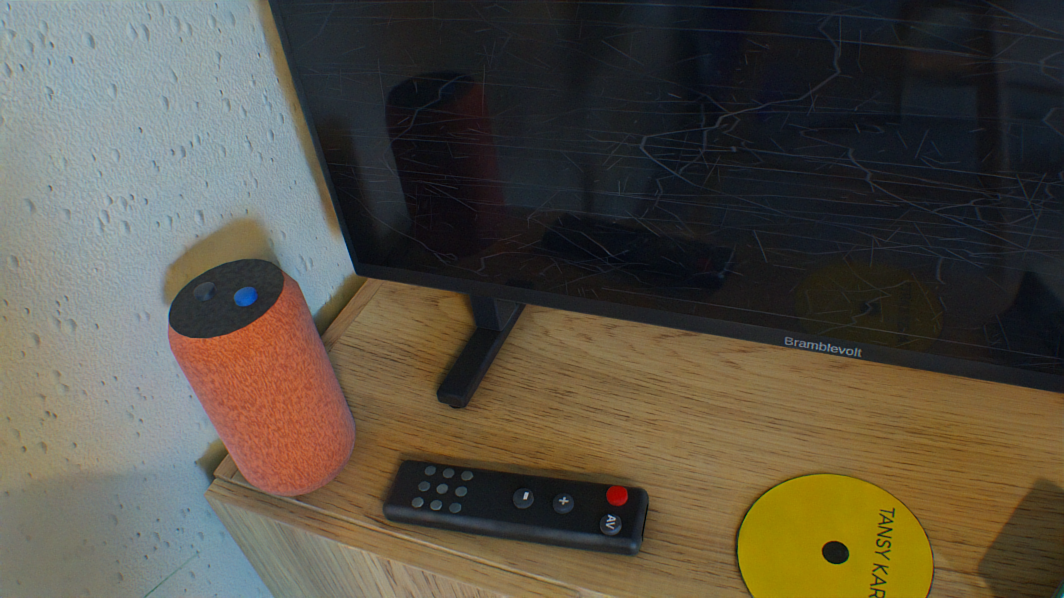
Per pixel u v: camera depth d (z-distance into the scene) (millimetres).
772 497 494
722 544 475
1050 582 416
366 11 473
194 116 539
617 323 639
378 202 578
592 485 503
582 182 497
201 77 539
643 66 430
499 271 577
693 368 591
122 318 508
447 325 664
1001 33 342
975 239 416
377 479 549
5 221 415
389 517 513
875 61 377
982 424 512
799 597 439
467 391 582
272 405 486
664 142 456
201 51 534
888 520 467
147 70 493
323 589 588
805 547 463
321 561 550
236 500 553
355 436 582
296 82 532
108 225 486
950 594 425
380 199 575
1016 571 427
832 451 516
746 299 507
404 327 669
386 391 614
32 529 457
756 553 465
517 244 553
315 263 700
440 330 660
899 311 467
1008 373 463
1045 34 332
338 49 500
